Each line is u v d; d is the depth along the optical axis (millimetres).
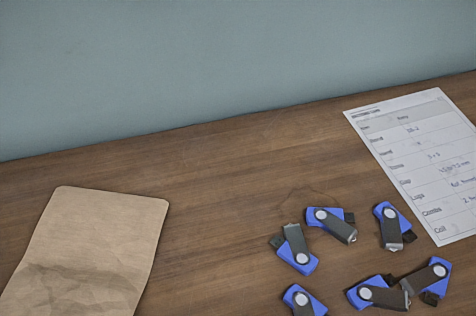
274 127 595
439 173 552
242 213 513
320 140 582
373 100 630
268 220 508
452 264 479
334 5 522
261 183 539
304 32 540
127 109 554
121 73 512
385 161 562
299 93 617
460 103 629
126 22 466
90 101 529
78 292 432
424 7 563
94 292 433
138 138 579
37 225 491
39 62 473
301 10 515
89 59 487
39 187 530
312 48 562
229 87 573
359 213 516
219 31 506
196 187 534
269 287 459
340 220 497
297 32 537
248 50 537
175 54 513
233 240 492
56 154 561
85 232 483
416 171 553
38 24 442
